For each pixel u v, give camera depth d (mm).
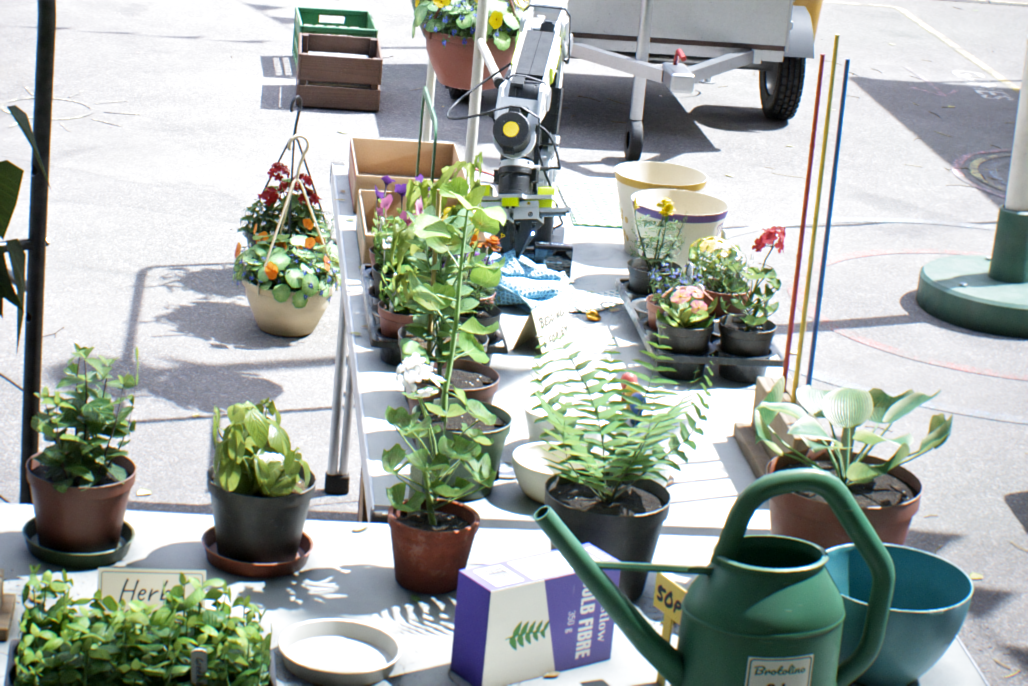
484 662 2462
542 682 2503
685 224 3953
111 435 2675
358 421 3323
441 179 3256
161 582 2541
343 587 2706
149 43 9240
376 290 3707
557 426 2641
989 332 6284
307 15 9209
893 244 7144
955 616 2498
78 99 8169
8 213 1190
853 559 2643
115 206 6840
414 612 2654
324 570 2749
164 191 7055
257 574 2705
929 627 2481
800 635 2369
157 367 5483
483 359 3038
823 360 5954
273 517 2698
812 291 6568
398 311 3502
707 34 8190
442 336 3161
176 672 2240
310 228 5894
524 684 2495
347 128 8081
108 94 8286
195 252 6448
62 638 2252
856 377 5837
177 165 7378
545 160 4161
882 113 9081
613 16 8148
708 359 3527
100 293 6005
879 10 11548
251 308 5798
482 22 5257
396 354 3502
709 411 3421
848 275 6760
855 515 2421
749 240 7058
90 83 8438
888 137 8657
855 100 9288
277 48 9355
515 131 3863
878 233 7261
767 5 8188
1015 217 6411
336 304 6091
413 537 2681
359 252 4065
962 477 5183
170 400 5270
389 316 3492
